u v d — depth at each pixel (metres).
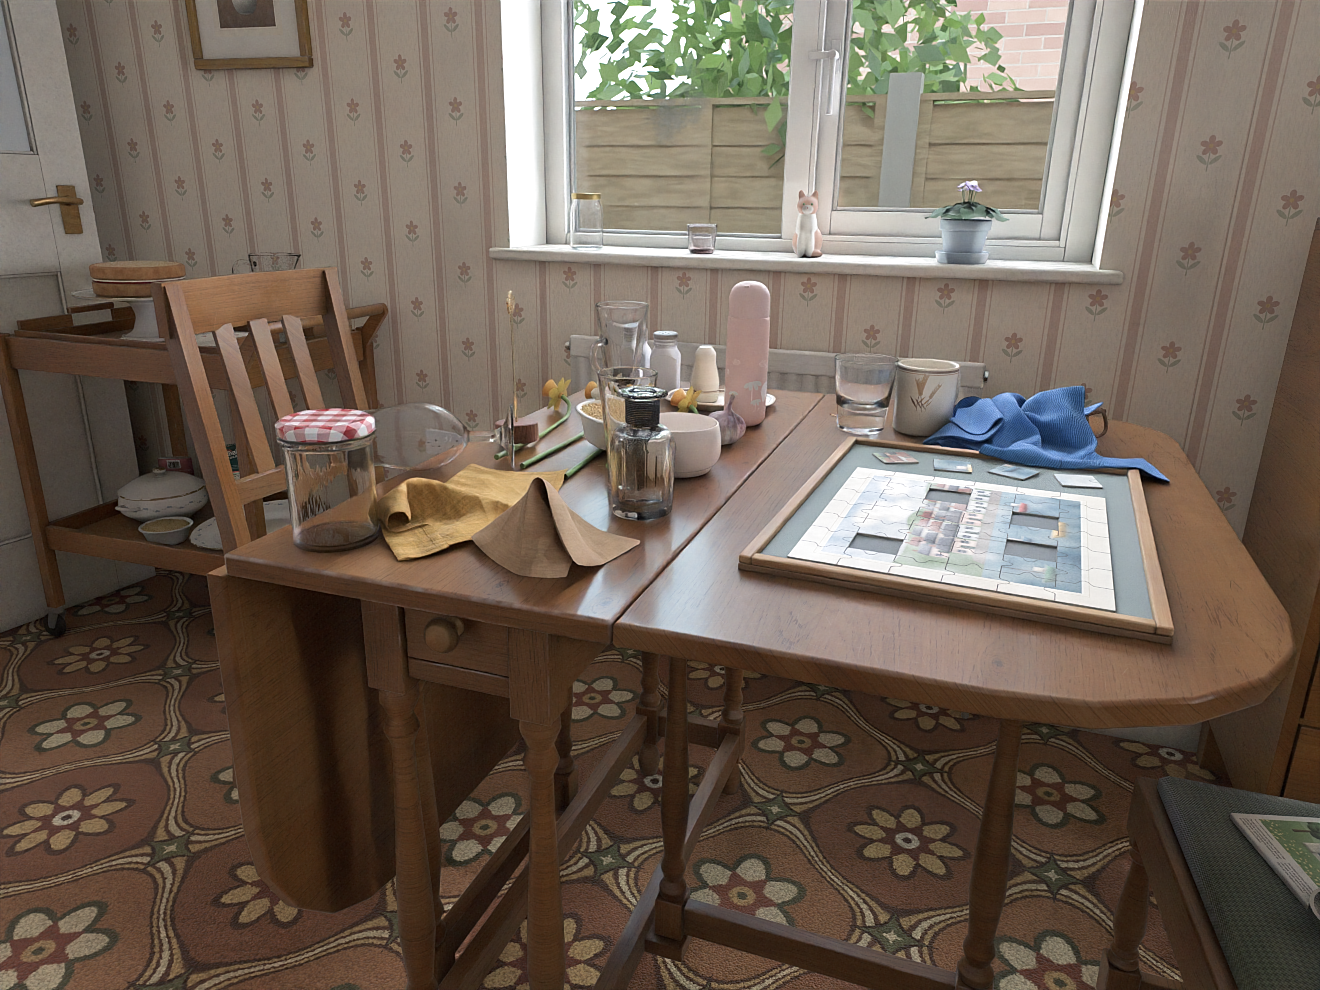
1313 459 1.418
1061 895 1.496
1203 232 1.635
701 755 1.842
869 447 1.200
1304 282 1.572
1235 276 1.638
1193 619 0.749
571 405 1.437
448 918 1.214
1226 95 1.569
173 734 1.893
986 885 1.062
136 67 2.294
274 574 0.835
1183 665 0.676
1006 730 1.010
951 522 0.927
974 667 0.667
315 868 1.039
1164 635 0.706
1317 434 1.415
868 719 1.975
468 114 2.035
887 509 0.962
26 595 2.321
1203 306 1.667
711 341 1.995
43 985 1.311
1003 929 1.425
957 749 1.876
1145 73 1.598
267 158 2.242
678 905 1.227
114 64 2.314
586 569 0.825
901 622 0.734
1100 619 0.720
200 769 1.782
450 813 1.310
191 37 2.194
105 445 2.433
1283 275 1.614
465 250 2.133
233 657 0.885
